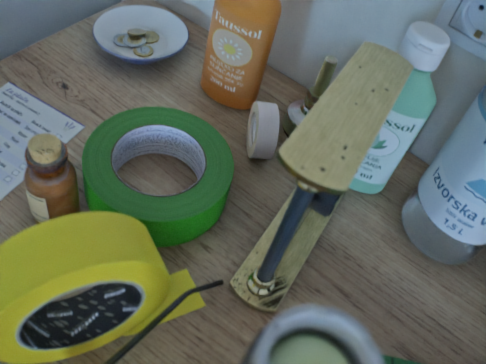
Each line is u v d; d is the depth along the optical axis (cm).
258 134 42.7
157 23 55.6
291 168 25.2
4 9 49.9
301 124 27.4
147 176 42.7
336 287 39.2
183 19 59.5
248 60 45.4
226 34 44.3
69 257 23.6
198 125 42.8
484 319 39.8
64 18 58.6
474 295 41.3
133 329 33.7
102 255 24.4
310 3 49.2
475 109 34.8
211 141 41.9
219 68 47.4
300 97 53.9
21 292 22.6
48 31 57.6
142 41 53.0
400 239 43.8
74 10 59.2
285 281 38.0
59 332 30.1
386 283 40.4
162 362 32.6
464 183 36.3
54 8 56.1
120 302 31.4
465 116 36.6
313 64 53.6
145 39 53.3
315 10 49.4
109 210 36.0
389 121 39.3
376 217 44.9
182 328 34.5
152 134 42.6
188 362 33.0
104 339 31.7
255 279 35.8
